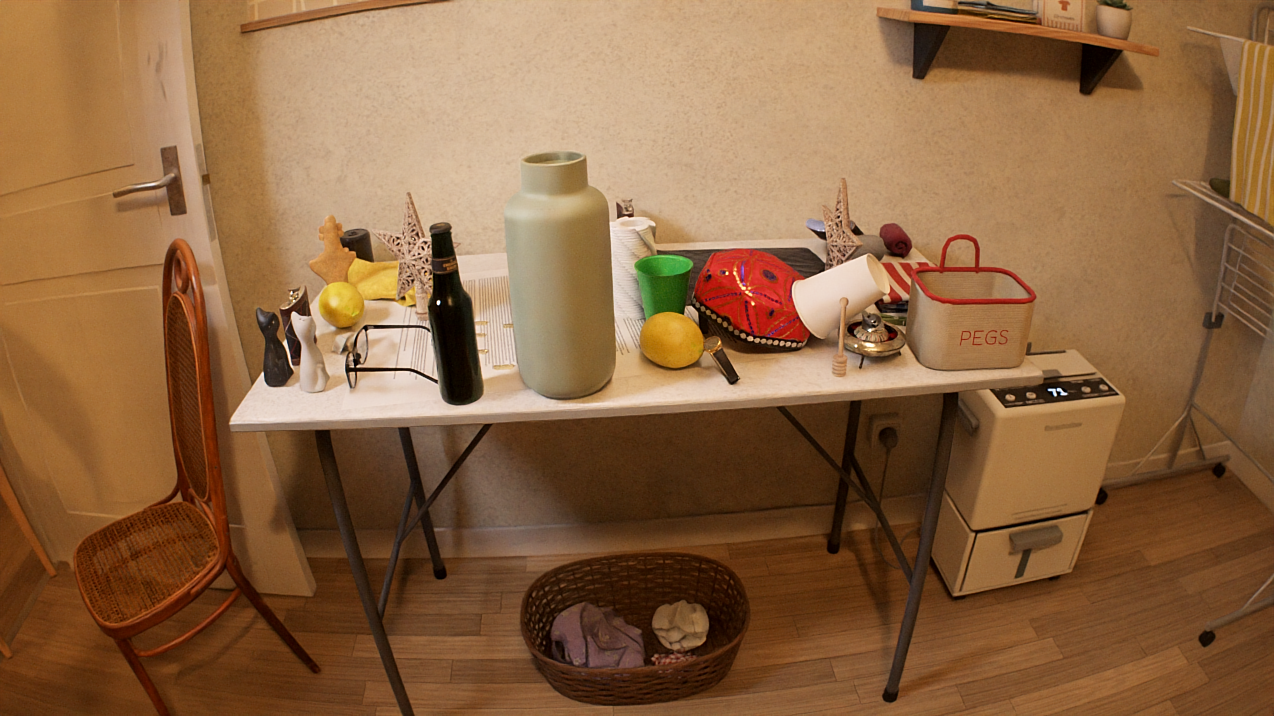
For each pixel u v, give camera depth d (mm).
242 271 1487
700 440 1764
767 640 1594
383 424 975
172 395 1313
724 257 1120
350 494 1751
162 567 1210
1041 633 1527
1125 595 1590
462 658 1546
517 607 1695
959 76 1446
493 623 1646
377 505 1771
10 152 1148
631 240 1159
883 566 1786
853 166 1516
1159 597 1561
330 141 1395
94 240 1256
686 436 1756
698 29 1374
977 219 1587
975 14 1299
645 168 1485
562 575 1795
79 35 1073
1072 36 1252
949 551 1643
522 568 1815
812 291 1060
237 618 1591
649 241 1169
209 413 1166
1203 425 1936
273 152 1388
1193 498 1886
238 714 1330
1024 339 1028
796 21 1380
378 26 1309
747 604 1498
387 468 1727
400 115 1390
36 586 1555
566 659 1501
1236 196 1266
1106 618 1534
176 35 1107
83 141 1167
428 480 1750
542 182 883
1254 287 1741
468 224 1499
